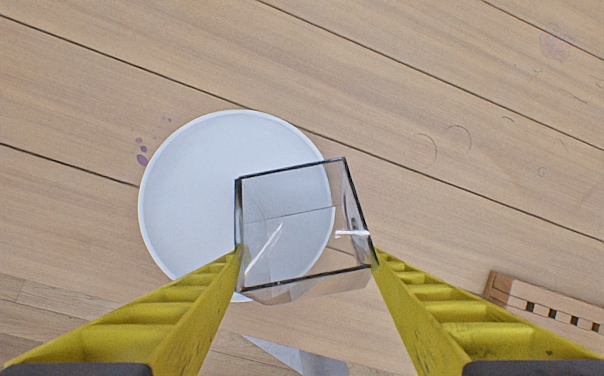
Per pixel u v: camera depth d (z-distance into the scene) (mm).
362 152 412
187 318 81
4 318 972
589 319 414
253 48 389
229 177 368
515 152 451
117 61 362
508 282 402
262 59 391
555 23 467
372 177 413
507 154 449
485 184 442
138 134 364
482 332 76
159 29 370
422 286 102
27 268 342
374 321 409
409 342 95
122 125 361
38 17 349
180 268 323
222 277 115
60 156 350
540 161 458
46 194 347
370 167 413
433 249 426
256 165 374
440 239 428
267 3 394
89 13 358
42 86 348
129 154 362
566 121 467
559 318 406
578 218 468
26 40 346
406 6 426
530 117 457
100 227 355
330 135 404
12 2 344
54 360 70
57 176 349
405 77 424
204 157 357
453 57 437
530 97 457
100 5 360
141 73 366
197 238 355
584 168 471
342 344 401
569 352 68
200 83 377
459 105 437
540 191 457
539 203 456
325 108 404
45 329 991
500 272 443
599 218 474
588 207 471
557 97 465
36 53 348
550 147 461
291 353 1111
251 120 339
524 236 451
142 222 300
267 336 385
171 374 71
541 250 455
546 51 463
